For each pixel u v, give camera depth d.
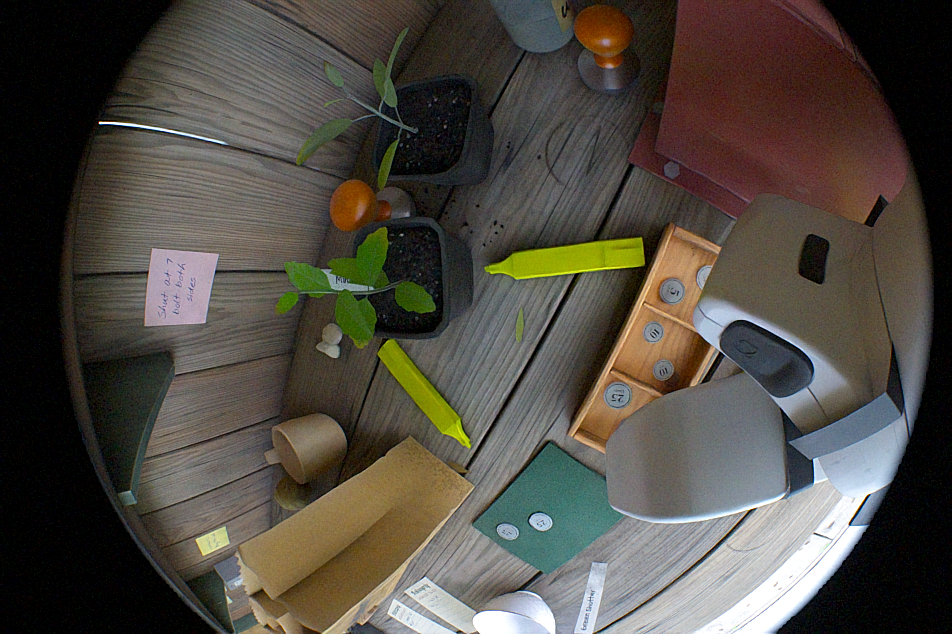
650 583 0.259
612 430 0.270
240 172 0.243
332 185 0.357
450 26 0.314
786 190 0.161
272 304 0.357
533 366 0.299
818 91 0.069
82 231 0.096
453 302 0.261
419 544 0.227
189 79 0.144
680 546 0.250
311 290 0.165
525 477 0.302
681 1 0.080
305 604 0.129
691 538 0.246
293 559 0.160
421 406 0.329
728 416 0.102
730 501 0.085
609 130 0.266
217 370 0.308
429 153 0.250
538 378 0.298
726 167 0.195
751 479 0.087
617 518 0.270
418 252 0.254
